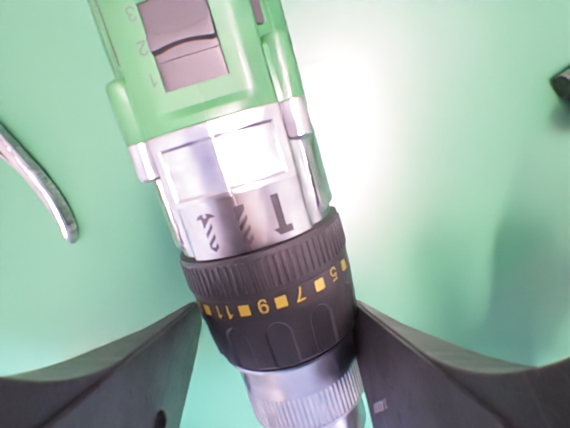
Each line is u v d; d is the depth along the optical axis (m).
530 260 0.345
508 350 0.363
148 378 0.089
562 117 0.320
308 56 0.308
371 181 0.329
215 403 0.372
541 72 0.312
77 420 0.060
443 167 0.327
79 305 0.350
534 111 0.318
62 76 0.309
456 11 0.302
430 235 0.339
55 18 0.301
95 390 0.065
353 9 0.301
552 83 0.314
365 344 0.122
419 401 0.081
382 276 0.347
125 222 0.334
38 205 0.331
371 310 0.121
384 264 0.344
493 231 0.339
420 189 0.331
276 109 0.100
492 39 0.307
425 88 0.314
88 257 0.341
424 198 0.333
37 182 0.308
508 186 0.331
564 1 0.301
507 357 0.365
